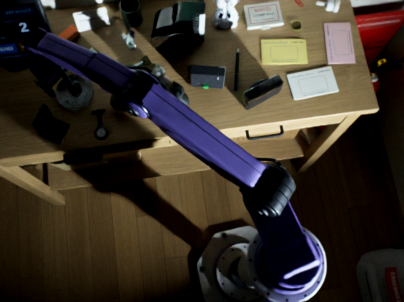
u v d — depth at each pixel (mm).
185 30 1257
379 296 1693
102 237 1929
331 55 1273
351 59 1269
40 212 1958
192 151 818
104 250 1914
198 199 1973
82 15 1259
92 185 1797
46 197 1774
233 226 1940
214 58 1273
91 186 1989
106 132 1204
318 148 1640
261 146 1826
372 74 1663
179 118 771
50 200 1835
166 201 1970
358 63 1268
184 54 1277
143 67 804
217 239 1879
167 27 1251
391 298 1605
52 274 1887
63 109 1232
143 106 760
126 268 1894
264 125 1227
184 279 1881
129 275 1886
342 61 1268
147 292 1867
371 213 1955
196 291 1868
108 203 1968
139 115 788
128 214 1955
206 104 1236
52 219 1950
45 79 990
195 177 1999
